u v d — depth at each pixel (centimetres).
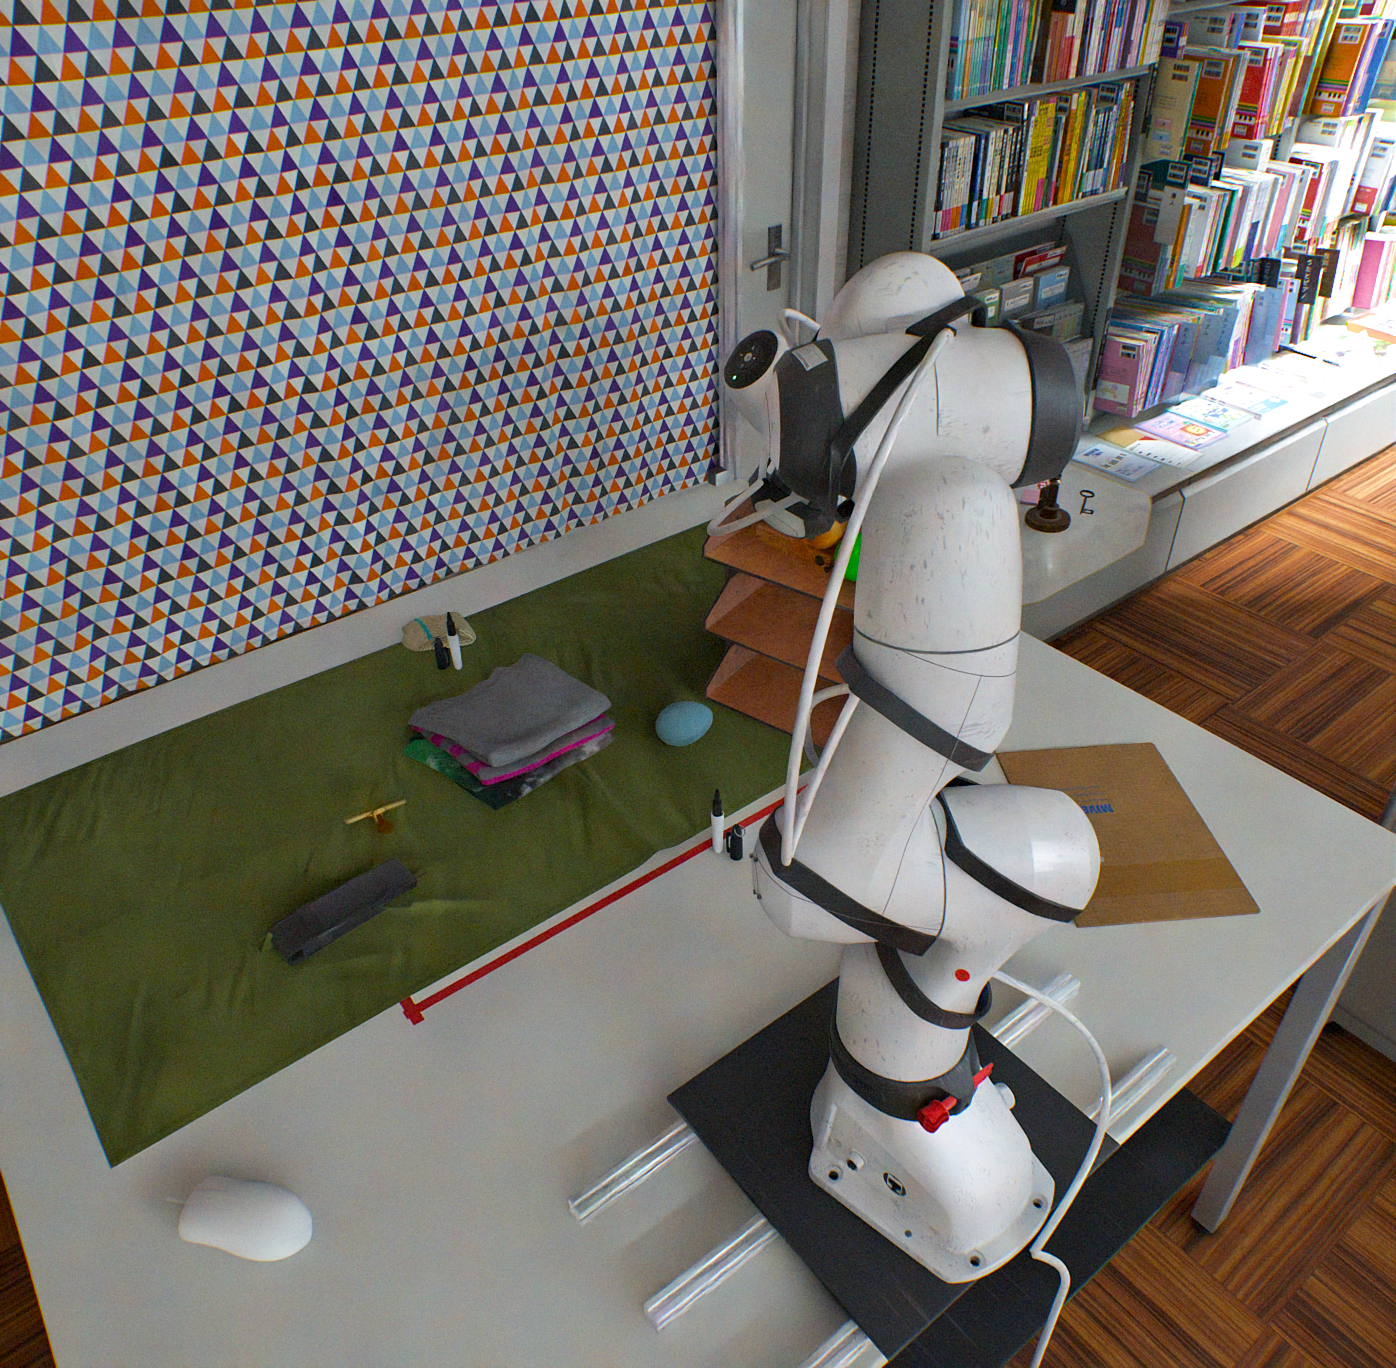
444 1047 115.7
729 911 129.0
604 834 139.2
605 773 148.4
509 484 188.1
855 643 77.2
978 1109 95.1
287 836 140.5
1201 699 297.8
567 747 149.5
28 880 135.7
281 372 156.9
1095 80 274.2
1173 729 153.2
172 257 141.9
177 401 149.9
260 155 142.1
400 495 176.6
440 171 156.8
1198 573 347.3
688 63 172.5
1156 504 320.4
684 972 122.3
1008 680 75.1
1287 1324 174.1
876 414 73.6
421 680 165.9
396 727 157.2
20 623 151.2
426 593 185.2
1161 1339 172.8
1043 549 288.2
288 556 170.4
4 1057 116.0
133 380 145.4
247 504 162.9
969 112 276.4
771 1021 117.1
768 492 110.6
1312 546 358.6
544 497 193.5
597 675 165.9
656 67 170.1
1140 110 290.4
